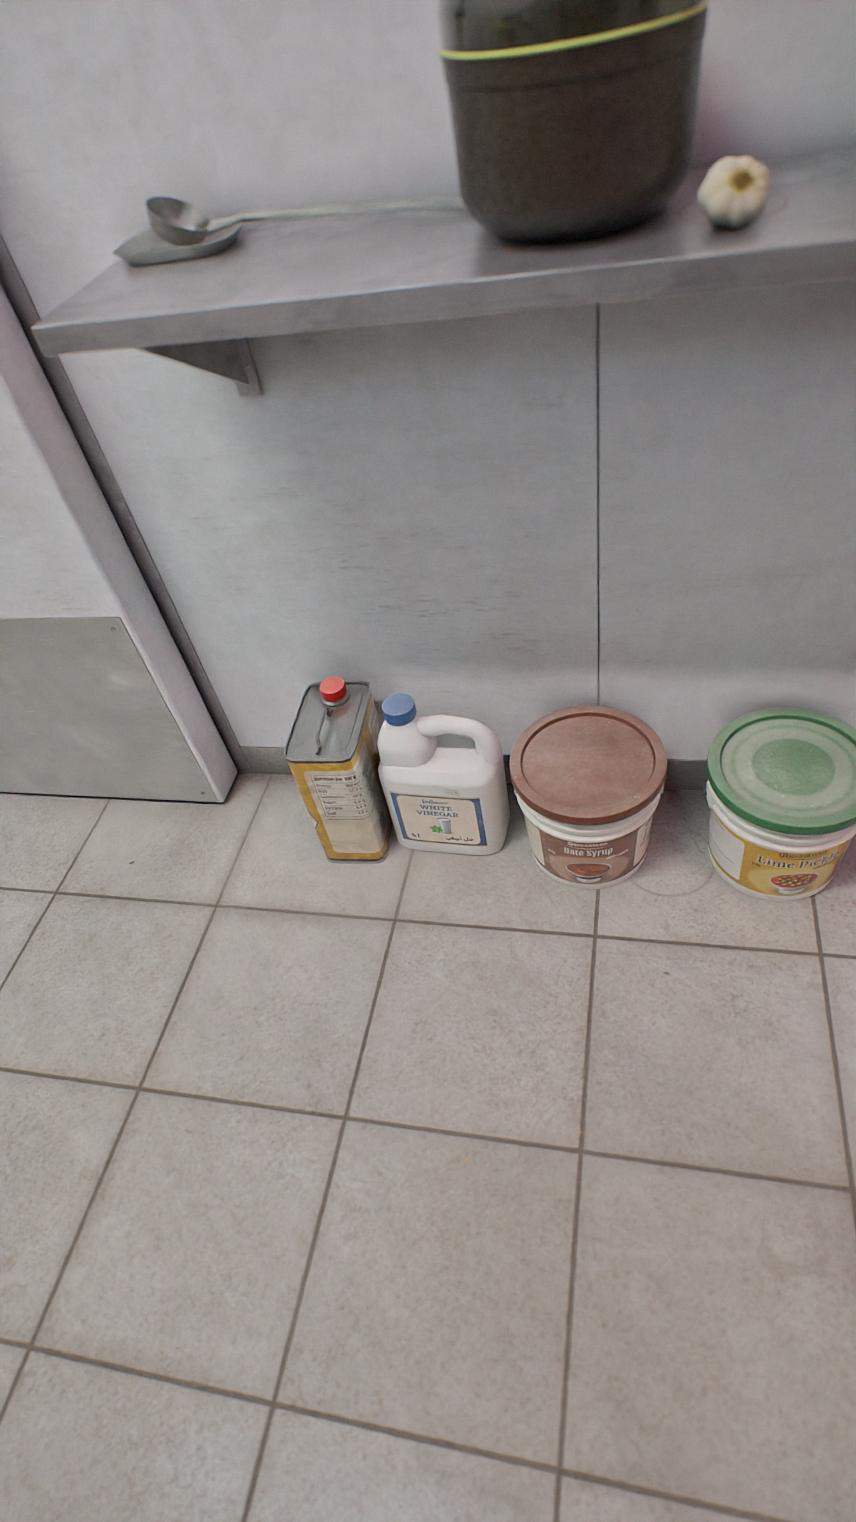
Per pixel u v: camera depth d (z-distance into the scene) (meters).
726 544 0.993
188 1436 0.854
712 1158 0.956
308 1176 1.011
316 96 0.737
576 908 1.210
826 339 0.808
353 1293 0.919
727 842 1.136
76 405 1.009
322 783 1.187
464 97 0.580
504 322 0.850
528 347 0.864
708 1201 0.927
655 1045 1.056
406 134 0.746
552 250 0.632
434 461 0.981
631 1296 0.878
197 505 1.090
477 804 1.203
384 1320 0.897
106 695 1.284
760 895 1.168
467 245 0.673
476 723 1.155
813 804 1.041
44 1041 1.195
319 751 1.155
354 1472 0.814
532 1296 0.891
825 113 0.683
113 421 1.019
